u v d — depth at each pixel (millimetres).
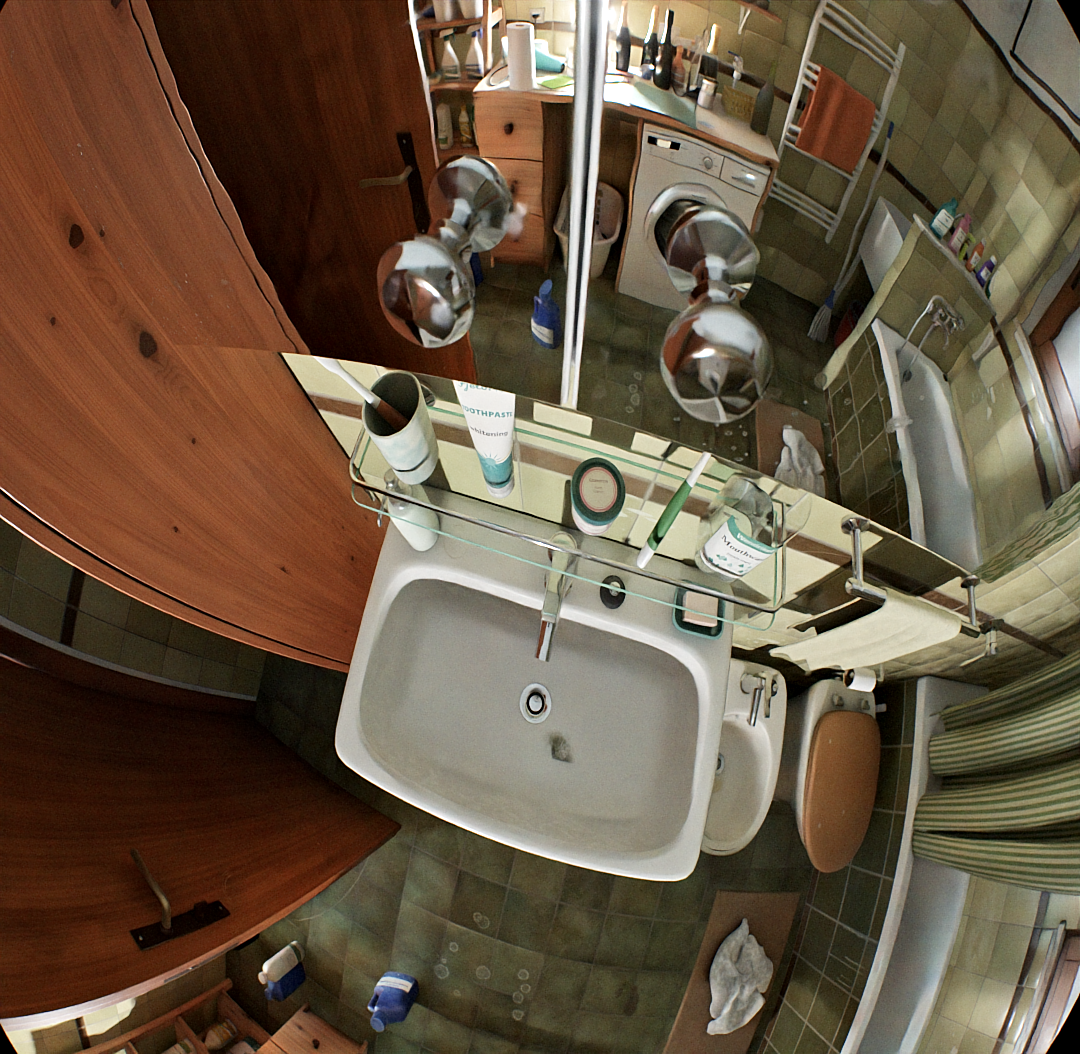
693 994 971
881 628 406
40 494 138
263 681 1423
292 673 1438
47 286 105
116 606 655
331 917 1114
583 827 611
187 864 413
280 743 1310
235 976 923
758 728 1004
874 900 681
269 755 1142
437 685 752
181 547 358
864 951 608
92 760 365
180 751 720
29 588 325
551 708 738
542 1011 1004
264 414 486
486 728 728
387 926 1120
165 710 826
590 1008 1000
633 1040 928
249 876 530
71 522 183
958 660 634
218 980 848
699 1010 939
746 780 1019
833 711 924
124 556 263
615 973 1050
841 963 680
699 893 1134
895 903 578
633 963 1059
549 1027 976
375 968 1051
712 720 589
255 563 514
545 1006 1012
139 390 258
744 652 1106
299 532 624
